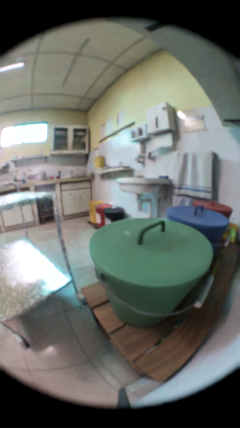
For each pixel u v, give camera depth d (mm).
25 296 429
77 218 2535
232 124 404
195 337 147
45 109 1869
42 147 2187
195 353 110
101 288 371
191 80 501
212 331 152
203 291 145
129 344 172
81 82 1276
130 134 1303
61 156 2508
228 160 587
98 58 693
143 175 1336
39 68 551
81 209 2599
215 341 88
